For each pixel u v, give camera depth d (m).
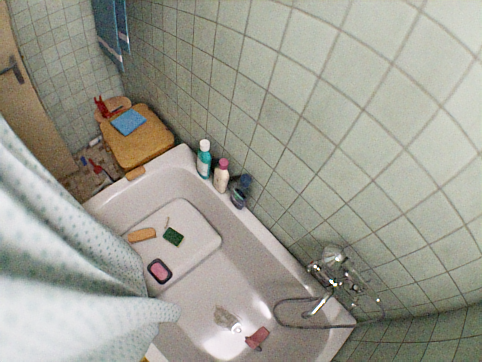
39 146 1.040
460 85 0.158
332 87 0.353
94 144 1.594
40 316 0.091
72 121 1.318
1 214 0.105
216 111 0.696
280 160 0.585
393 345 0.378
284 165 0.583
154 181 0.958
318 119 0.419
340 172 0.443
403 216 0.349
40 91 0.942
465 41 0.116
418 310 0.379
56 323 0.108
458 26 0.112
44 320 0.094
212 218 1.084
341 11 0.248
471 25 0.093
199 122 0.826
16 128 0.823
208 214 1.093
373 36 0.235
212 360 0.826
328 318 0.663
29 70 0.780
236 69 0.519
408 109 0.255
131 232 0.994
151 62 0.875
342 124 0.379
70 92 1.148
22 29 0.563
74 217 0.317
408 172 0.305
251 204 0.852
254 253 0.918
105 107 1.237
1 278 0.066
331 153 0.438
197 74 0.661
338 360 0.529
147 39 0.786
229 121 0.672
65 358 0.131
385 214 0.388
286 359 0.687
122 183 0.858
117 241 0.543
